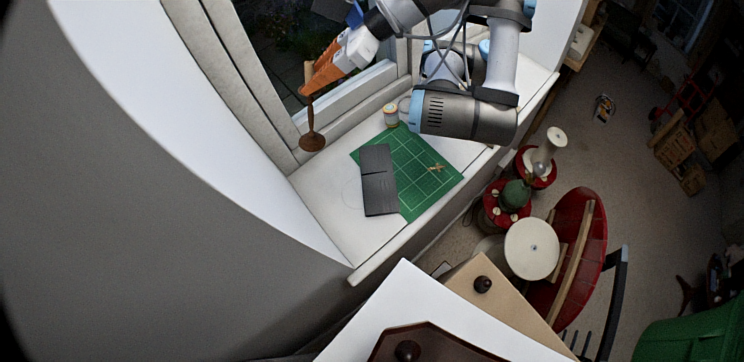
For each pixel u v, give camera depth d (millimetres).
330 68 306
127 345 90
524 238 860
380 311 370
